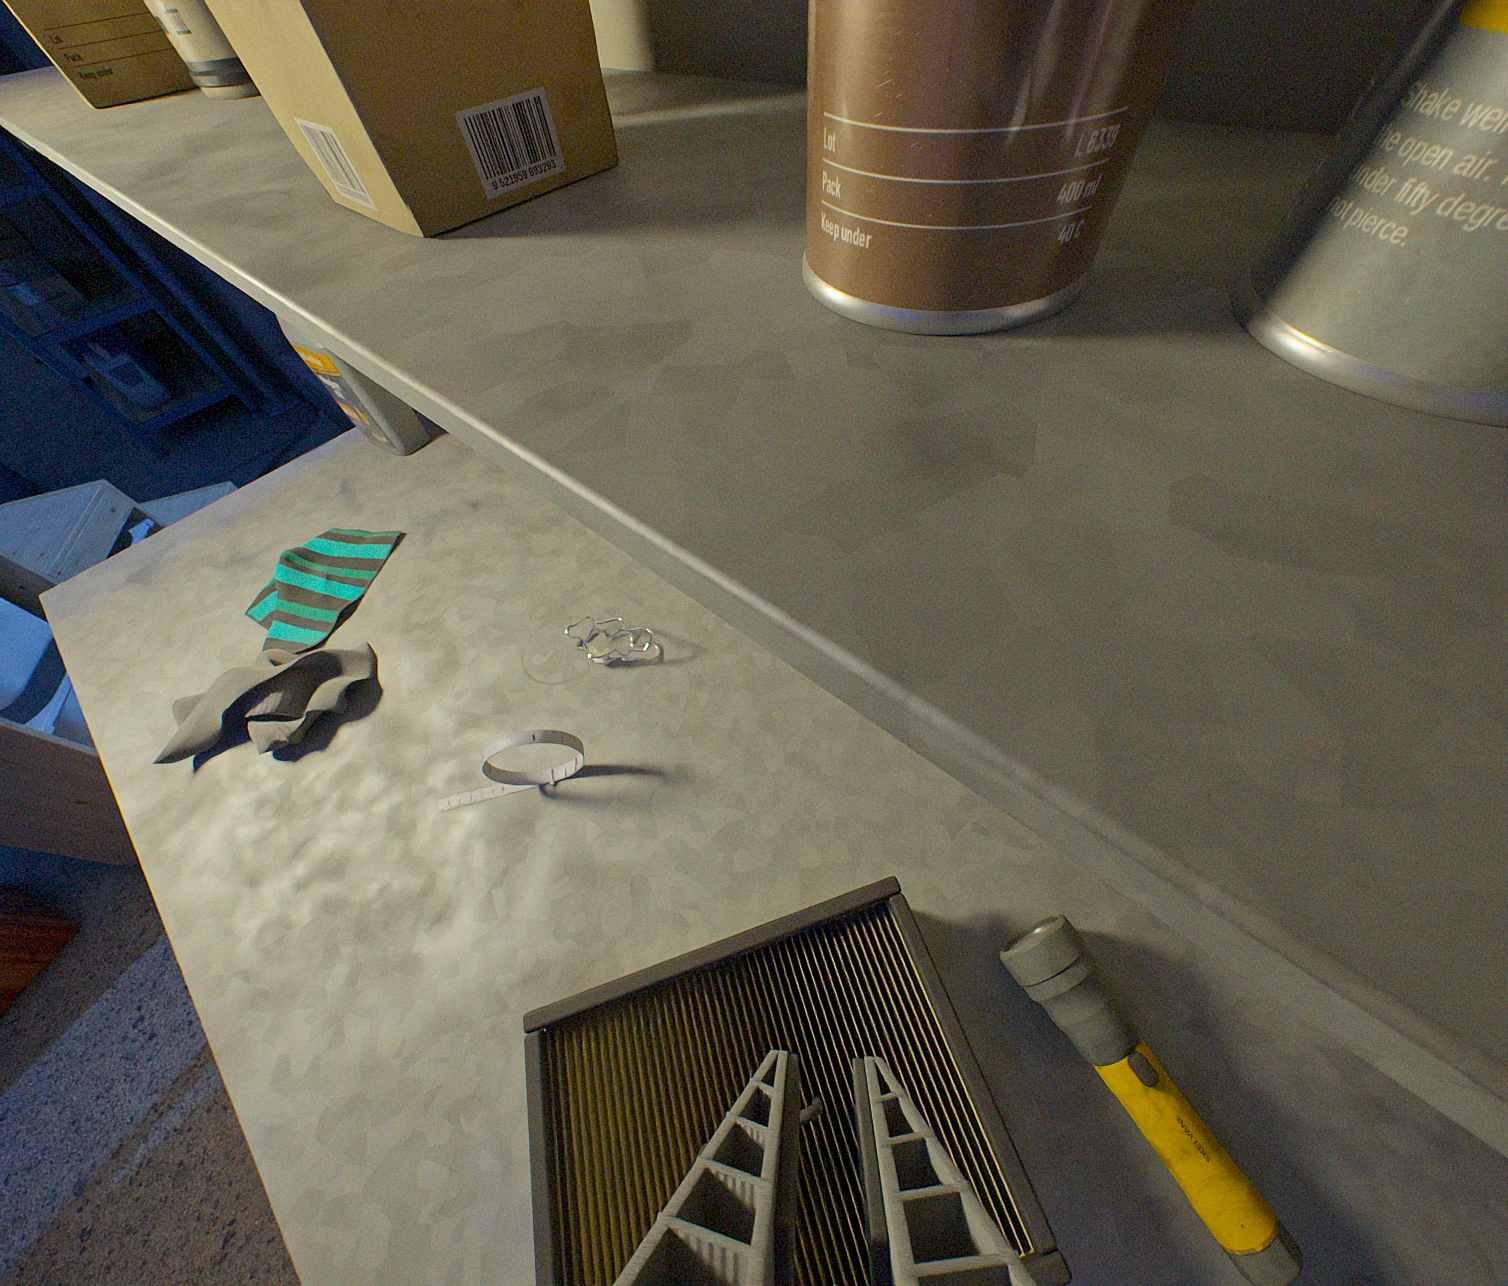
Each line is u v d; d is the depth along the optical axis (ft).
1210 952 0.180
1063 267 0.334
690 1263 0.182
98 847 4.068
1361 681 0.196
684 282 0.433
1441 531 0.232
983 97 0.262
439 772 1.644
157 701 1.881
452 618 1.996
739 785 1.549
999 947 1.275
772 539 0.260
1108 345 0.334
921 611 0.229
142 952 4.013
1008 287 0.332
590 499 0.292
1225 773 0.181
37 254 7.325
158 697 1.891
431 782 1.627
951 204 0.299
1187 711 0.195
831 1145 1.067
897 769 1.540
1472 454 0.257
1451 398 0.267
